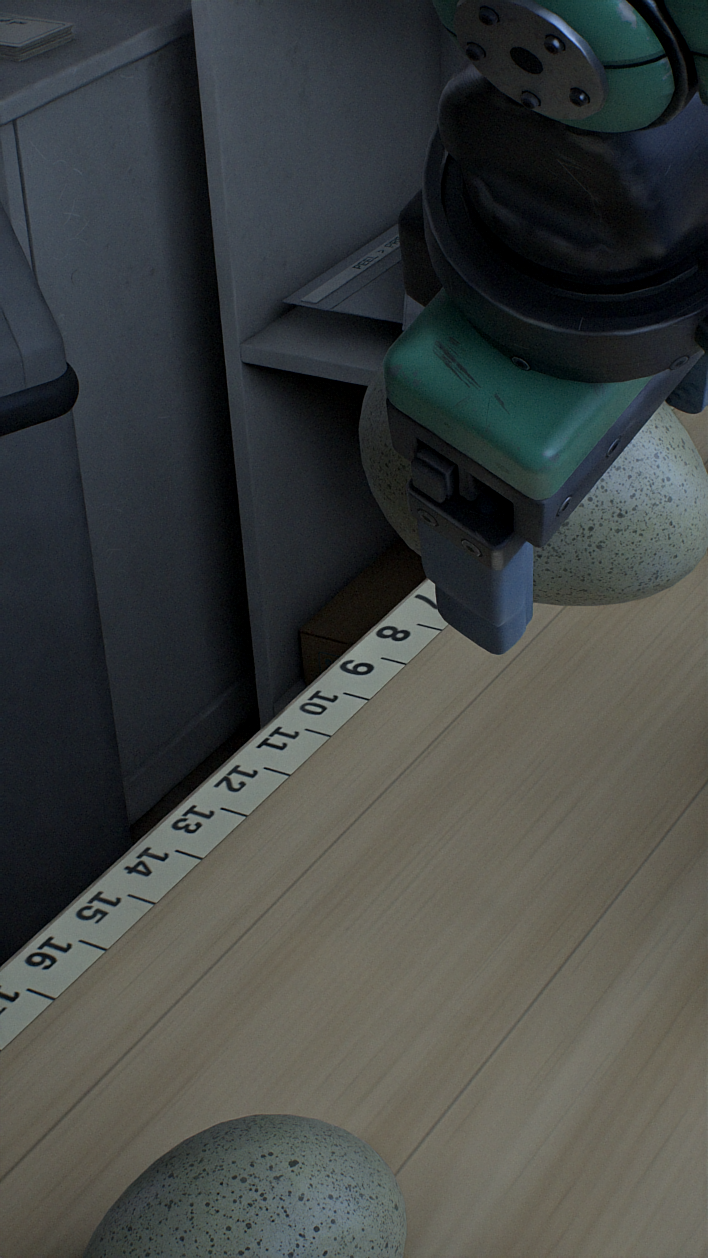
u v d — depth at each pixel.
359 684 0.801
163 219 2.090
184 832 0.731
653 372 0.383
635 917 0.681
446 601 0.468
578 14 0.297
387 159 2.208
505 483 0.398
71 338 2.010
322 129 2.095
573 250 0.352
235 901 0.699
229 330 2.052
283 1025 0.648
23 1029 0.653
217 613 2.319
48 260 1.958
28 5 2.082
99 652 1.782
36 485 1.684
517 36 0.306
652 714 0.774
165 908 0.698
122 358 2.083
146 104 2.028
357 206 2.179
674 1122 0.605
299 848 0.721
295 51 2.028
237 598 2.346
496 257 0.368
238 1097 0.624
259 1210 0.510
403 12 2.173
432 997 0.655
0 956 1.841
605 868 0.702
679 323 0.363
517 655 0.812
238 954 0.677
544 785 0.742
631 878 0.697
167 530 2.208
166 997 0.662
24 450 1.666
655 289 0.364
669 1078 0.619
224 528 2.296
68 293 1.992
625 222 0.344
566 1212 0.579
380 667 0.810
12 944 1.843
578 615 0.833
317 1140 0.527
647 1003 0.647
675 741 0.759
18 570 1.705
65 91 1.904
